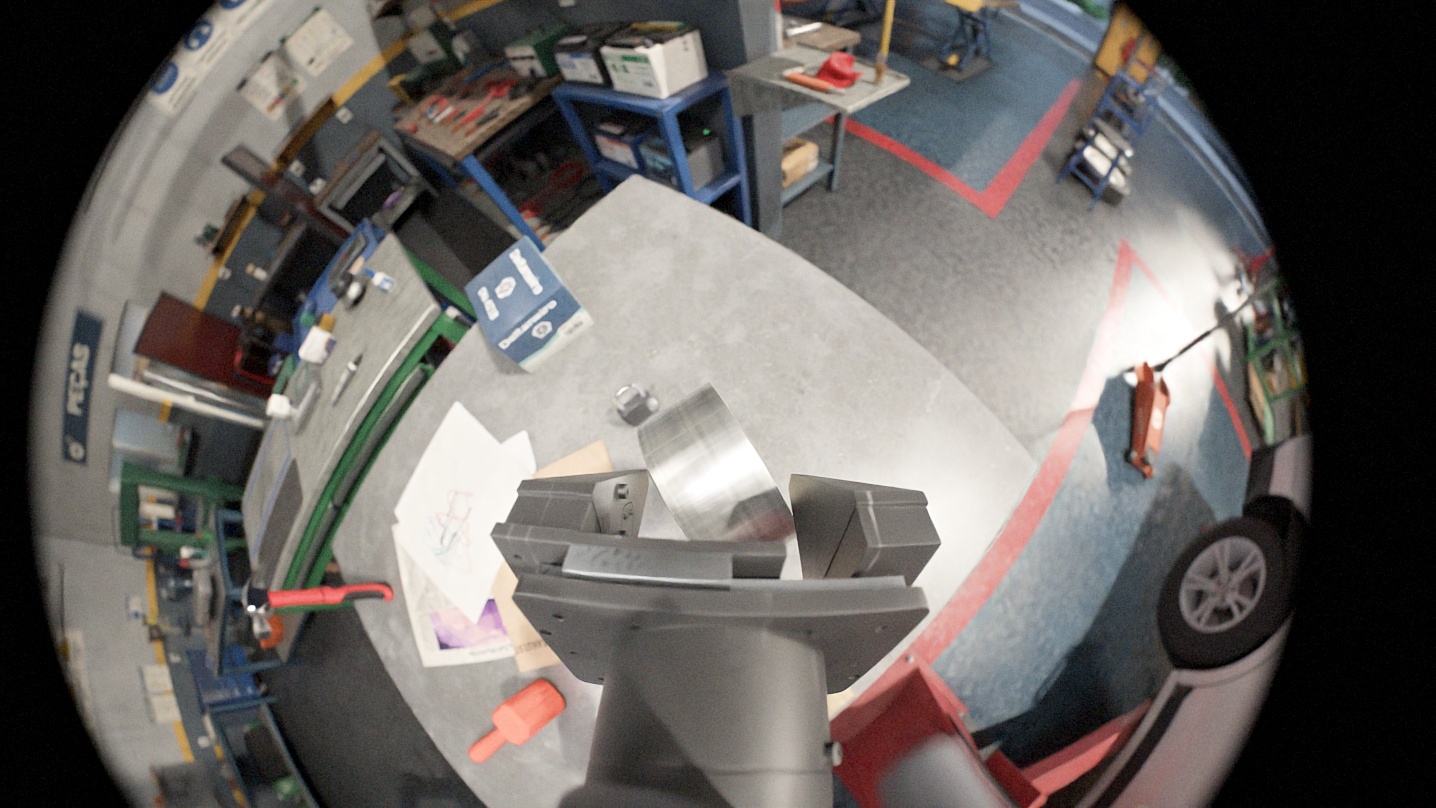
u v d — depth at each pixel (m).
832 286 0.517
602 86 0.743
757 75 0.595
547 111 1.089
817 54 0.581
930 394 0.455
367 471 0.895
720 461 0.172
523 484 0.110
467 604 0.560
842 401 0.485
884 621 0.073
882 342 0.485
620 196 0.651
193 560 1.016
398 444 0.669
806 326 0.516
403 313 0.747
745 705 0.063
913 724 0.854
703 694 0.065
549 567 0.091
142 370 1.641
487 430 0.611
